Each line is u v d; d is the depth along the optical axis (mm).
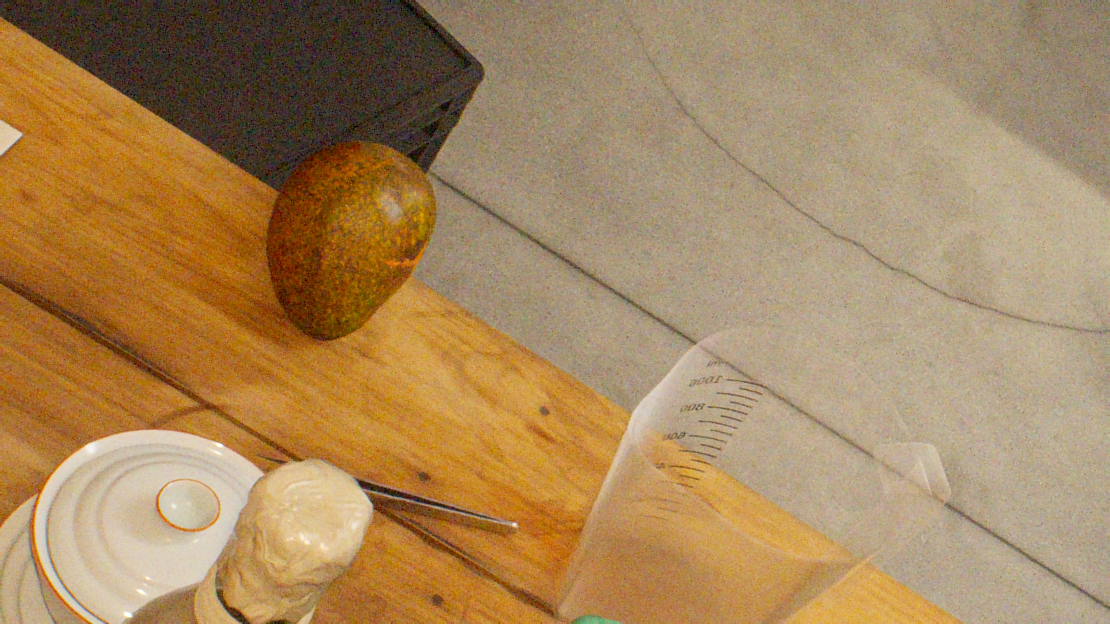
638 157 2521
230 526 915
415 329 1126
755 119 2664
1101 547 2559
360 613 1017
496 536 1080
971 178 2818
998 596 2429
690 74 2648
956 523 2458
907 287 2637
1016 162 2886
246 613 739
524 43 2528
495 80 2470
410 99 1804
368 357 1101
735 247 2521
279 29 1780
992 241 2769
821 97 2752
